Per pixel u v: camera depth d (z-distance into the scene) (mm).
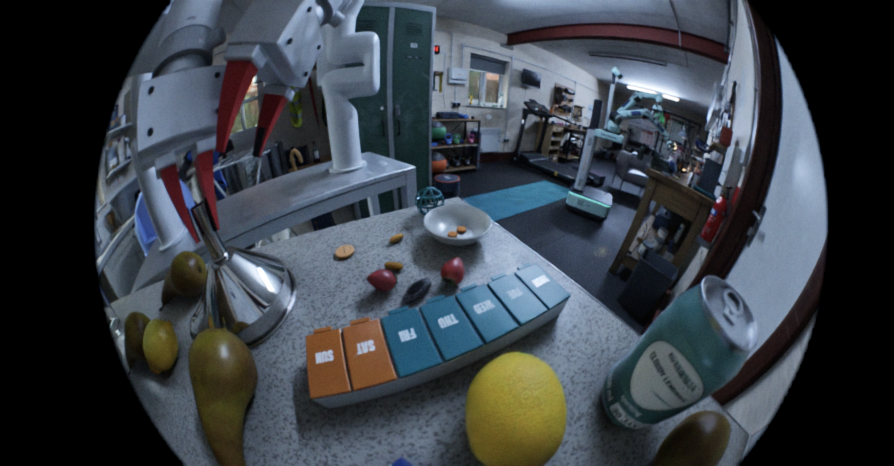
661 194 1049
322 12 114
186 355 67
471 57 2885
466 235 286
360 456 75
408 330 139
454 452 87
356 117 547
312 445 71
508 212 2306
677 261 999
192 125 65
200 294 137
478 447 69
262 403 81
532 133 4318
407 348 127
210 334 68
